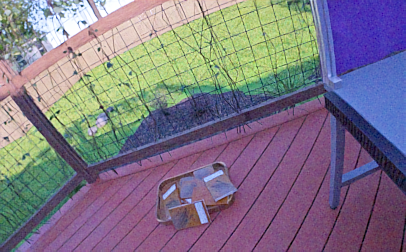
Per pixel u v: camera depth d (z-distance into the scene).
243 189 1.236
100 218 1.467
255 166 1.339
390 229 0.713
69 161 1.713
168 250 1.083
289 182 1.145
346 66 0.576
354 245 0.738
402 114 0.376
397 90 0.432
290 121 1.531
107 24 1.168
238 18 7.016
